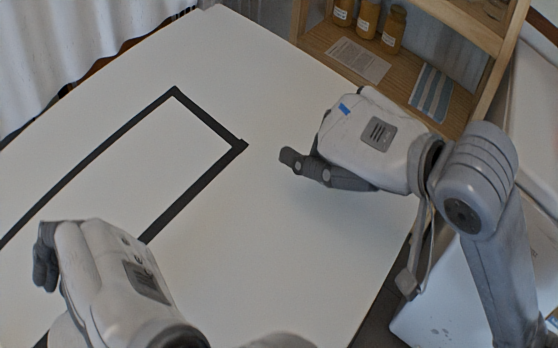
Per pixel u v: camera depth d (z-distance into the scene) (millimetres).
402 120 407
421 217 363
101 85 684
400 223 552
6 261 434
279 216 542
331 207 560
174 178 564
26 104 591
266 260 498
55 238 233
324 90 724
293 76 741
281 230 529
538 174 582
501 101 907
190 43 785
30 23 522
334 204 564
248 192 562
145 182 554
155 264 293
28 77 565
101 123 621
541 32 957
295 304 464
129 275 233
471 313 894
